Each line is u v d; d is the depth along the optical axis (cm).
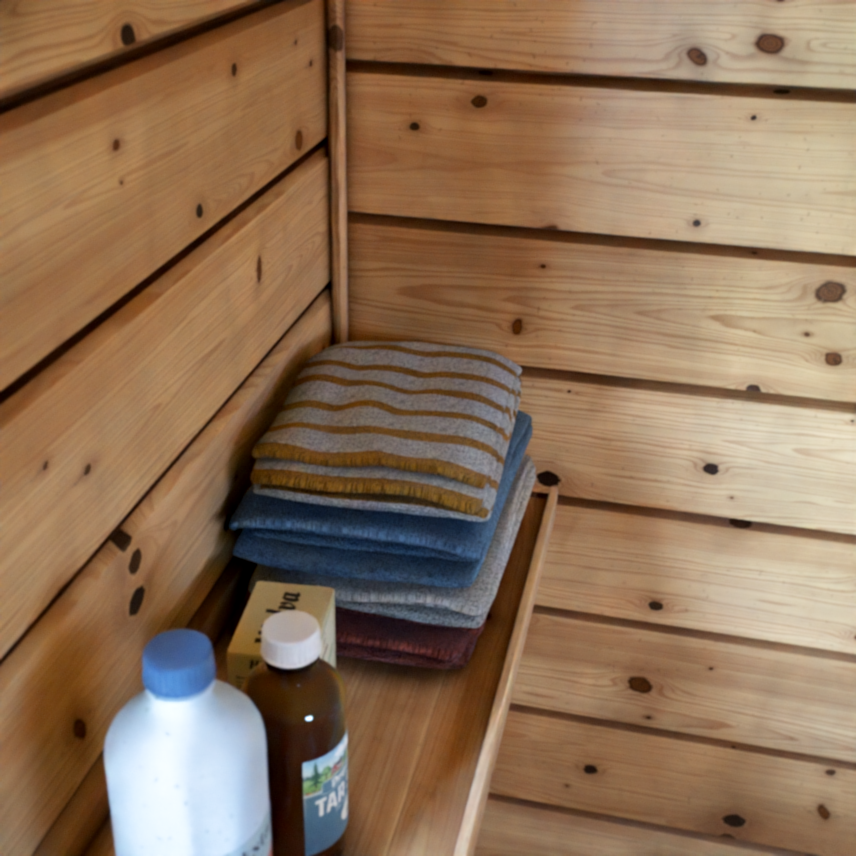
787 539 116.5
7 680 63.7
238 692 60.7
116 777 56.9
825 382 108.5
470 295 112.7
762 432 112.1
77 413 67.4
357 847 75.6
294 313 104.5
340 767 71.3
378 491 85.2
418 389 98.4
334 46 103.6
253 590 83.5
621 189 104.9
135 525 77.5
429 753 83.3
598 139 103.4
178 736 56.7
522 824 141.5
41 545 65.2
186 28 77.2
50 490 65.4
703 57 98.5
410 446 89.3
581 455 117.6
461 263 111.5
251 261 92.2
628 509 119.8
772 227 103.4
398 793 79.9
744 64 98.0
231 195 86.4
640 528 119.8
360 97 106.6
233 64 83.9
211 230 86.9
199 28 81.6
